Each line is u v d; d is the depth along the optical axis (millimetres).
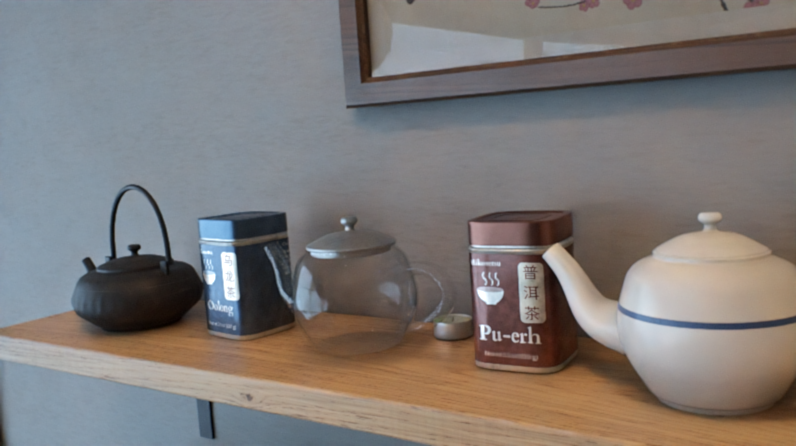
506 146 757
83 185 1145
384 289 863
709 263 517
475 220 652
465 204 791
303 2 872
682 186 670
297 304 939
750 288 498
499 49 740
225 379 699
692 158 662
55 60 1143
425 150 809
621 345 570
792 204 624
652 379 540
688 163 664
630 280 552
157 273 875
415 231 830
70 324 939
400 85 792
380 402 603
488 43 745
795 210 623
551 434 524
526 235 624
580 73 686
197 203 1013
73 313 1002
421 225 824
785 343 497
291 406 657
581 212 724
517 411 558
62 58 1133
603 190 709
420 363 688
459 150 787
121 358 781
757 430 498
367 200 859
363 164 856
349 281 889
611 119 696
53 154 1177
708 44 625
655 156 679
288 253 840
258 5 910
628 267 706
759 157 633
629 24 669
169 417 1105
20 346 884
